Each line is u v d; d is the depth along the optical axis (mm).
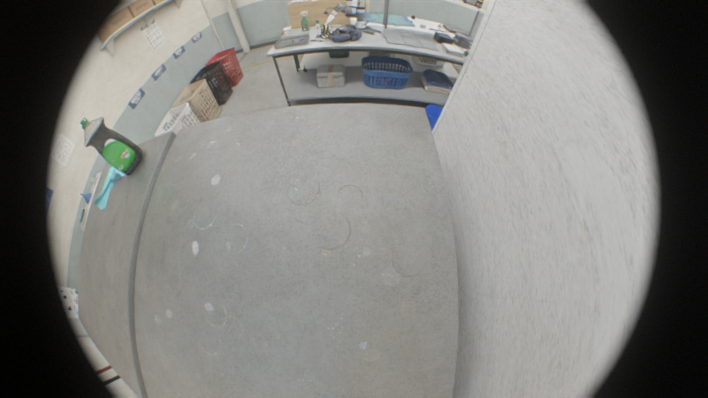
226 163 335
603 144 74
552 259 156
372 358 215
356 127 363
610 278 60
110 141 220
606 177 76
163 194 311
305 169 326
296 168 327
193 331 211
